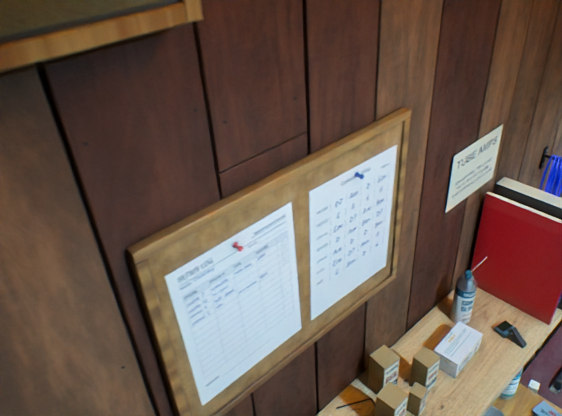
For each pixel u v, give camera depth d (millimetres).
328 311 946
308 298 880
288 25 626
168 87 543
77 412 635
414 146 955
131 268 604
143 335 660
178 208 617
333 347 1045
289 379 972
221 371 786
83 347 602
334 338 1033
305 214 779
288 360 905
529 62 1169
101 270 577
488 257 1334
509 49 1070
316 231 816
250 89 624
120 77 502
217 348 757
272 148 694
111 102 505
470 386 1148
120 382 666
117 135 524
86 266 561
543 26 1145
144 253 586
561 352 2031
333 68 713
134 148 543
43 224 507
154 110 542
